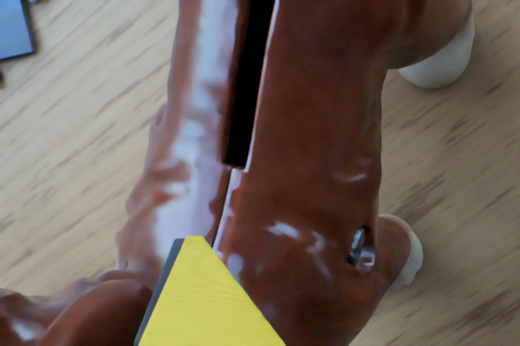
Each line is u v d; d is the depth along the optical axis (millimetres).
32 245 242
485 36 206
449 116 211
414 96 212
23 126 235
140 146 229
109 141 230
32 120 234
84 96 229
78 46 227
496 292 218
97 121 230
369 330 227
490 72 207
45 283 243
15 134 236
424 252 220
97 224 236
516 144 210
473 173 213
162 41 222
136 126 228
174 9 219
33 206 239
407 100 213
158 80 224
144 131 228
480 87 209
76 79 229
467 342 222
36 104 232
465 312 221
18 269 244
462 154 213
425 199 217
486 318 220
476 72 208
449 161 214
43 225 240
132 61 225
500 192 213
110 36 224
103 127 230
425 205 217
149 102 226
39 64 230
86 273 240
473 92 209
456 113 211
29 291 245
